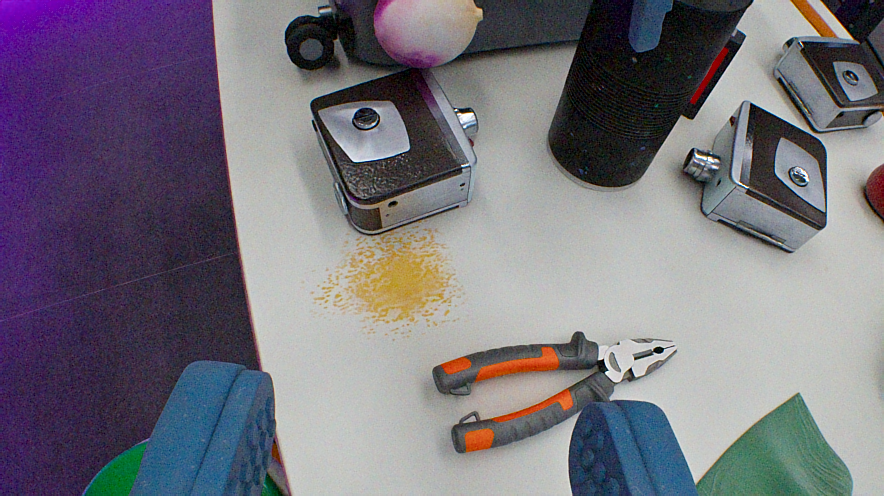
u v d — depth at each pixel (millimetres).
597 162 428
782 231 446
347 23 423
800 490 367
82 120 1048
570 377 394
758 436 393
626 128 384
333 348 377
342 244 408
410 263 410
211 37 1186
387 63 465
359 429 359
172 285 941
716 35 301
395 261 408
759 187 421
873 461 404
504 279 416
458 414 373
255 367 910
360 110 386
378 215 388
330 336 380
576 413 370
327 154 399
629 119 375
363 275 401
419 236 420
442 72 490
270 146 433
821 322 447
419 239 419
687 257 450
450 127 394
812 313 449
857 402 423
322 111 388
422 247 416
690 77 336
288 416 355
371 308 392
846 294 464
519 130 475
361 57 461
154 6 1209
